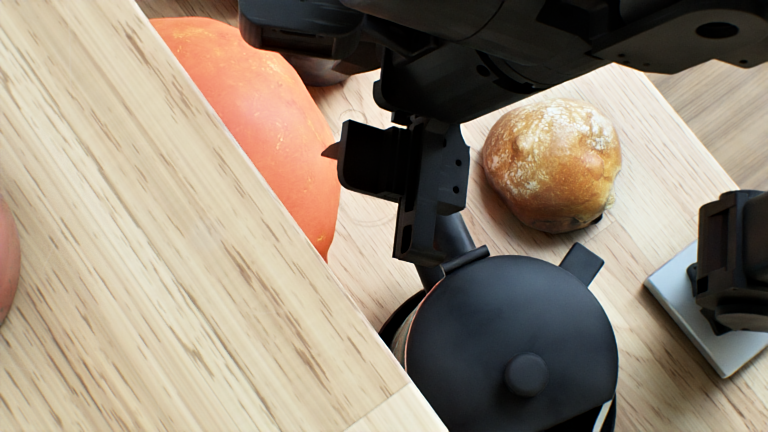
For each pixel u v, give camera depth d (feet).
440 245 2.358
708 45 1.299
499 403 2.220
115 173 1.317
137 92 1.339
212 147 1.322
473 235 3.049
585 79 3.143
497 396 2.222
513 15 1.361
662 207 3.058
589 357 2.242
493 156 2.970
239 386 1.260
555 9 1.390
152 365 1.266
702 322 2.929
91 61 1.349
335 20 1.506
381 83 1.663
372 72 3.157
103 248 1.297
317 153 2.503
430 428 1.246
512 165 2.928
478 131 3.114
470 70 1.560
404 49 1.607
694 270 2.926
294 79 2.565
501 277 2.282
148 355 1.269
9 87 1.343
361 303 3.012
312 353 1.267
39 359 1.270
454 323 2.259
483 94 1.592
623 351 2.973
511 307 2.261
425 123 1.706
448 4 1.334
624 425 2.930
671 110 3.120
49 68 1.347
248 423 1.250
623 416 2.935
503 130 2.961
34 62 1.349
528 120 2.931
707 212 2.602
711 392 2.946
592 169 2.901
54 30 1.358
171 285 1.286
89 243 1.299
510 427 2.217
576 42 1.413
